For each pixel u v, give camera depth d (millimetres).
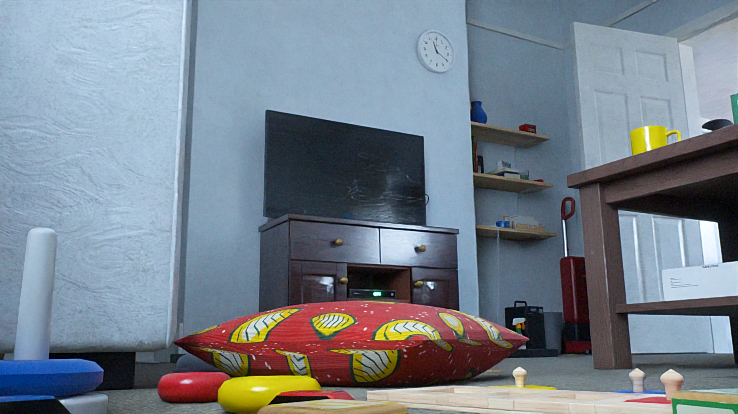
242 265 3124
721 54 4697
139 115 941
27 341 525
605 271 1494
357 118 3593
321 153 3296
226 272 3080
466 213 3836
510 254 4597
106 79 927
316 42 3556
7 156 847
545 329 4317
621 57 4172
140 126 939
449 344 882
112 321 874
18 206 844
